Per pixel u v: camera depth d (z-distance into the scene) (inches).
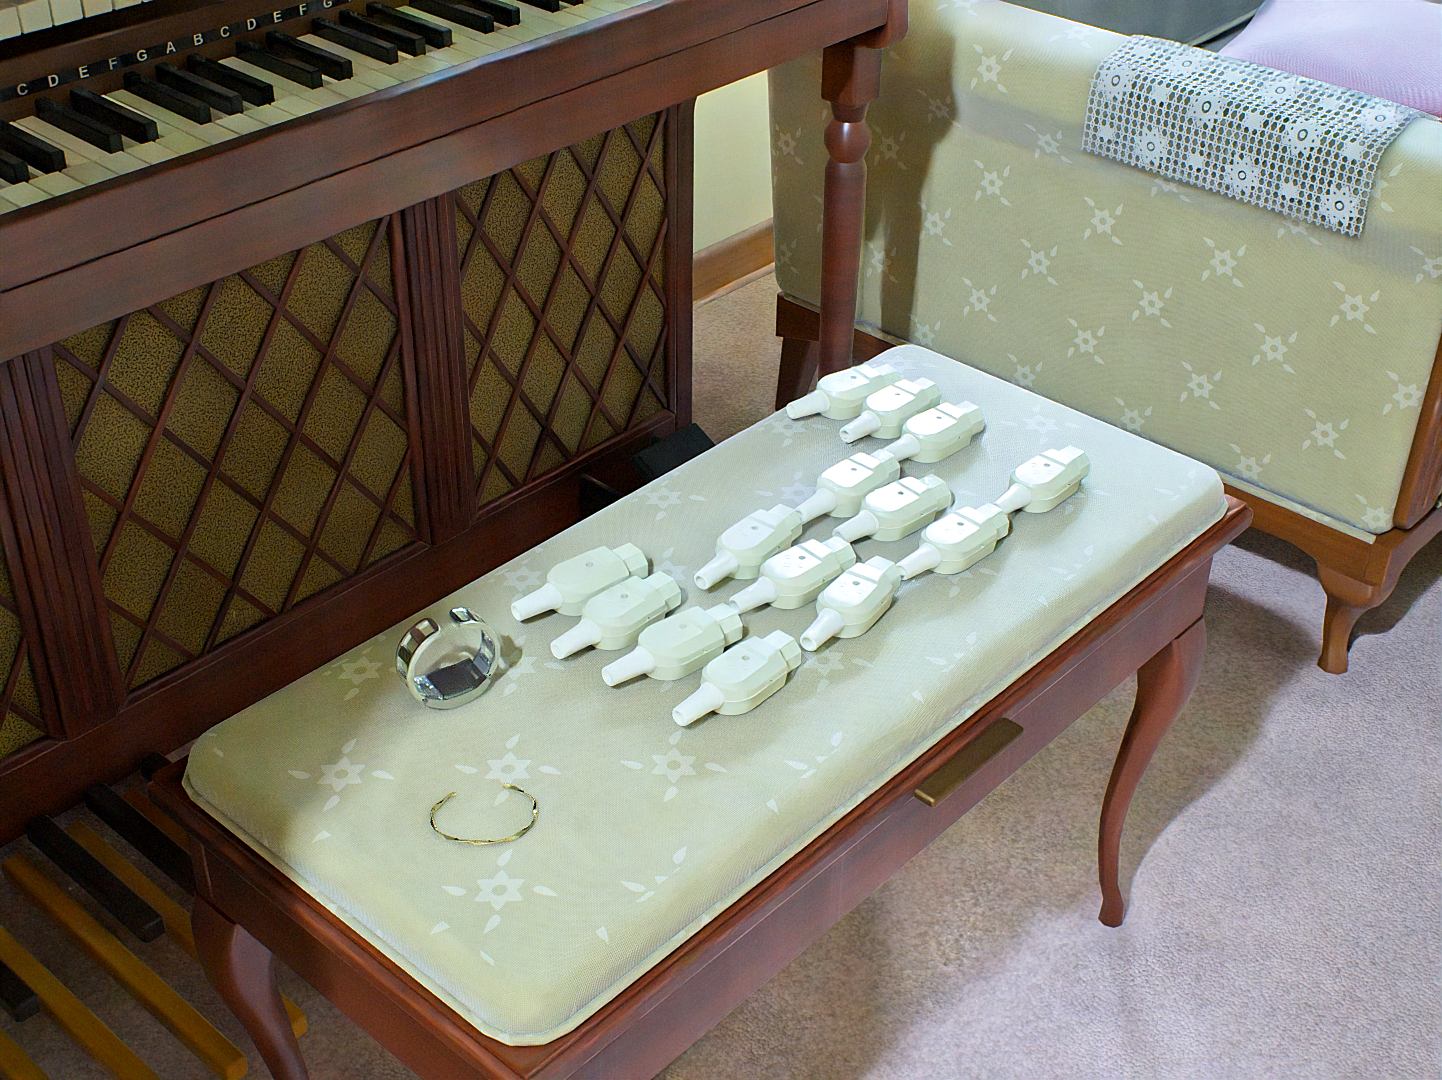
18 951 60.79
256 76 52.90
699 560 50.63
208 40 53.45
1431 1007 62.56
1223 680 76.98
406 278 68.02
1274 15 83.28
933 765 46.18
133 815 64.63
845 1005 62.26
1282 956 64.36
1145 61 71.14
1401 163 65.07
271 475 67.40
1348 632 77.02
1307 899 66.64
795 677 46.52
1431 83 76.30
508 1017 38.18
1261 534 85.98
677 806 42.61
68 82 50.70
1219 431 75.87
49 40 50.53
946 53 76.03
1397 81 76.67
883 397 56.24
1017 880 67.22
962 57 75.57
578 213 73.80
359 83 52.57
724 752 44.16
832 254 72.31
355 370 68.44
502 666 46.71
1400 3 82.18
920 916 65.68
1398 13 80.81
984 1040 61.11
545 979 38.40
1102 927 65.36
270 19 54.74
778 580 48.29
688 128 76.56
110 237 45.86
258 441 66.30
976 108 76.55
